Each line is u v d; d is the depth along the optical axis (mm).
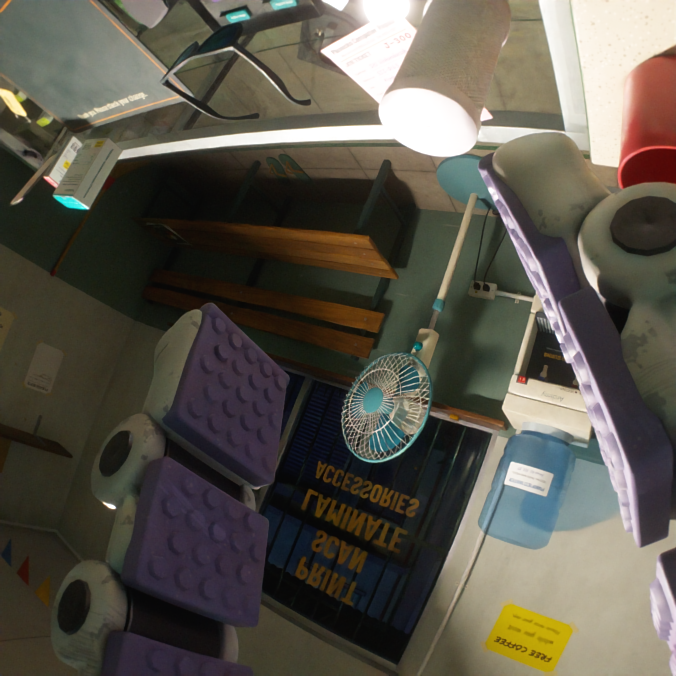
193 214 3291
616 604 1391
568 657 1390
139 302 3238
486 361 2006
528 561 1621
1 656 1472
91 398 3043
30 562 2332
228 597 57
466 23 275
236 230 2475
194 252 3190
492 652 1530
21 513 2651
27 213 2408
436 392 2061
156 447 64
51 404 2785
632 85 292
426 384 2097
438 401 2042
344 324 2324
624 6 255
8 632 1618
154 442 64
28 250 2470
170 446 67
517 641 1505
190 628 55
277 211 2816
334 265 2435
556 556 1577
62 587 53
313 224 2764
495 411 1910
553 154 52
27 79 637
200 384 71
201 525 59
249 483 77
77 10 446
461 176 1981
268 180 2783
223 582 59
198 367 72
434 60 267
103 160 788
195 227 2668
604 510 1556
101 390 3102
